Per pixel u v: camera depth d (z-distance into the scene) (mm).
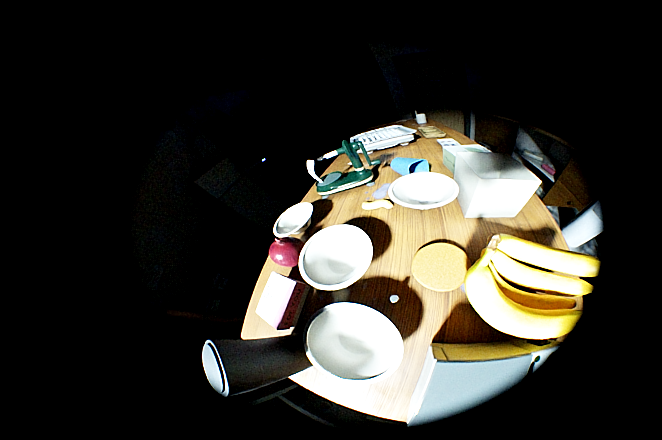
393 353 95
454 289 149
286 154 2494
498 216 176
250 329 202
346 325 159
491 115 764
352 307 141
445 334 116
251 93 1110
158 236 612
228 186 1143
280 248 225
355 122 3994
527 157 654
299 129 2662
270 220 1761
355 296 194
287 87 1749
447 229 208
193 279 983
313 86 2637
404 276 189
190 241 1029
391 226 254
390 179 351
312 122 3048
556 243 98
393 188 253
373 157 497
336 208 350
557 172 392
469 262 152
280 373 73
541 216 134
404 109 1407
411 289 173
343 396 79
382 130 620
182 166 771
